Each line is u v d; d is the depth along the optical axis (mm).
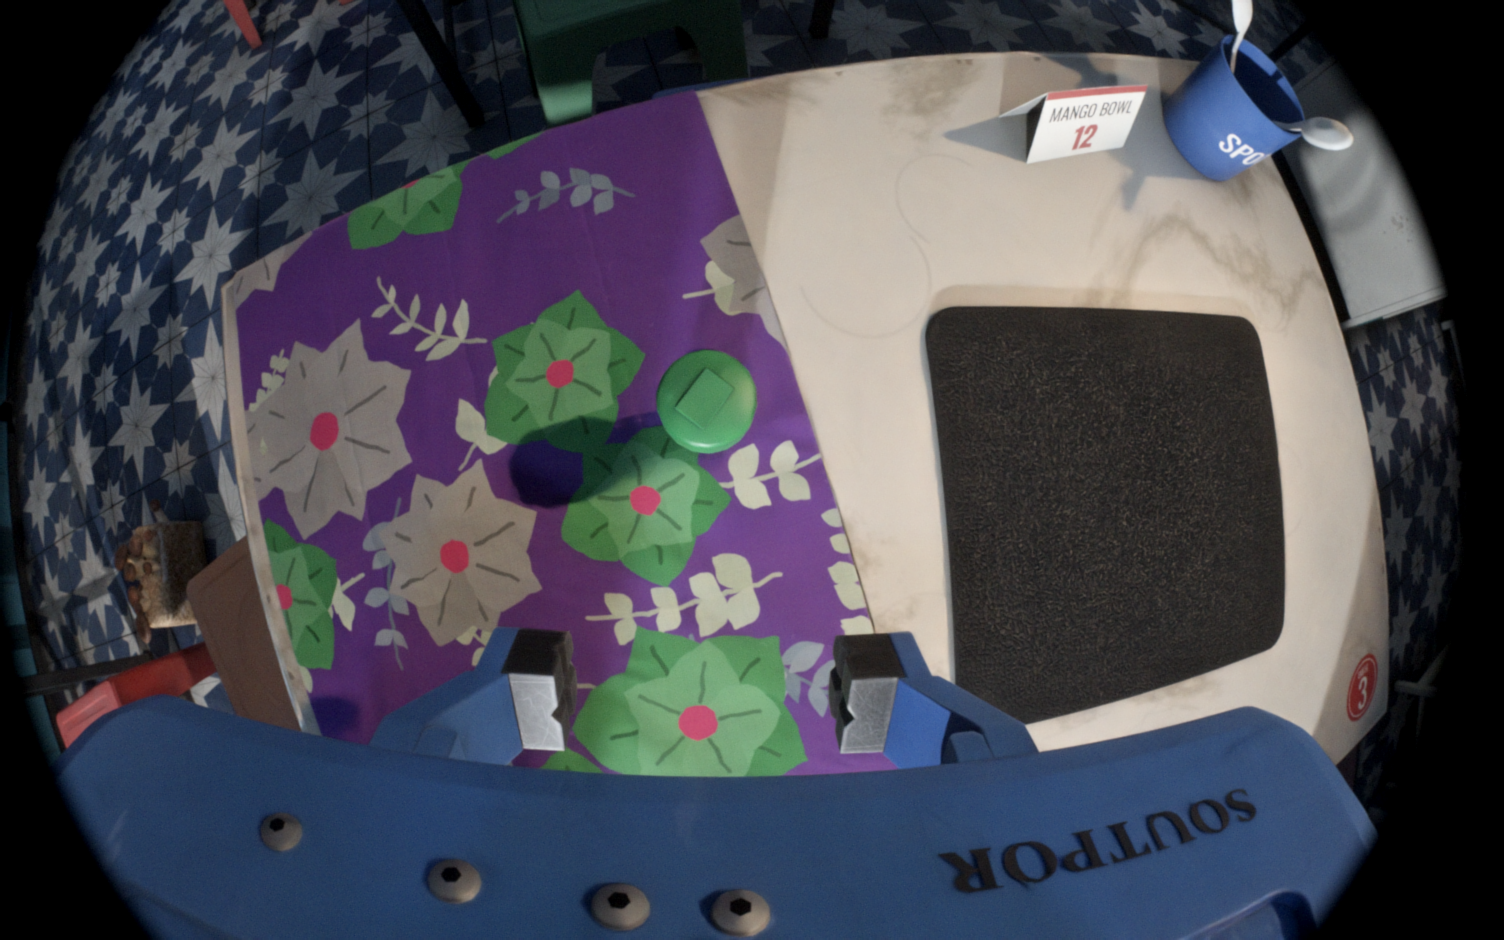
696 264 340
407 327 335
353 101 1112
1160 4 1189
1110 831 63
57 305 1067
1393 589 1096
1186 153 349
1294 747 68
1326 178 959
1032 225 348
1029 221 348
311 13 1132
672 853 65
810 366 339
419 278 337
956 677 328
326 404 331
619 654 327
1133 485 336
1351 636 337
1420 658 1086
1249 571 334
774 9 1141
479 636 325
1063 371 339
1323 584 339
